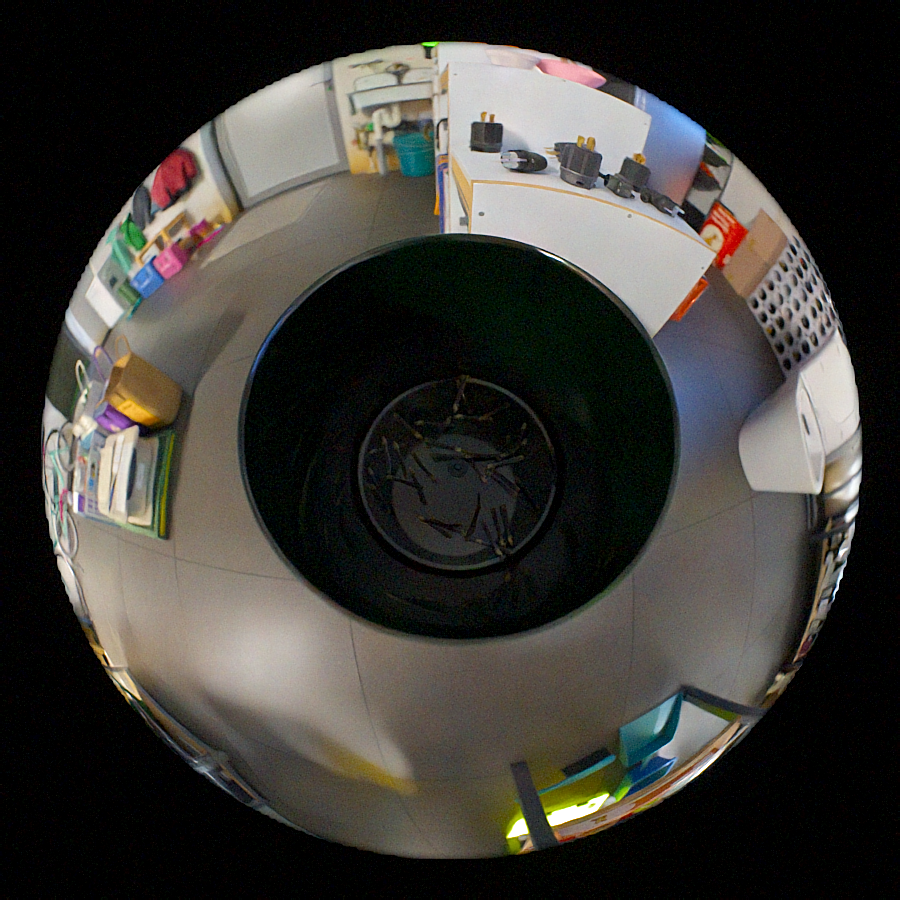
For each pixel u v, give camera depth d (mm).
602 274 343
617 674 409
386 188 999
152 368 457
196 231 929
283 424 263
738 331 742
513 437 553
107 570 396
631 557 164
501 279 316
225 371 644
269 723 346
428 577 384
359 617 152
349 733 368
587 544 252
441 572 472
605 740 336
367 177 1104
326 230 859
